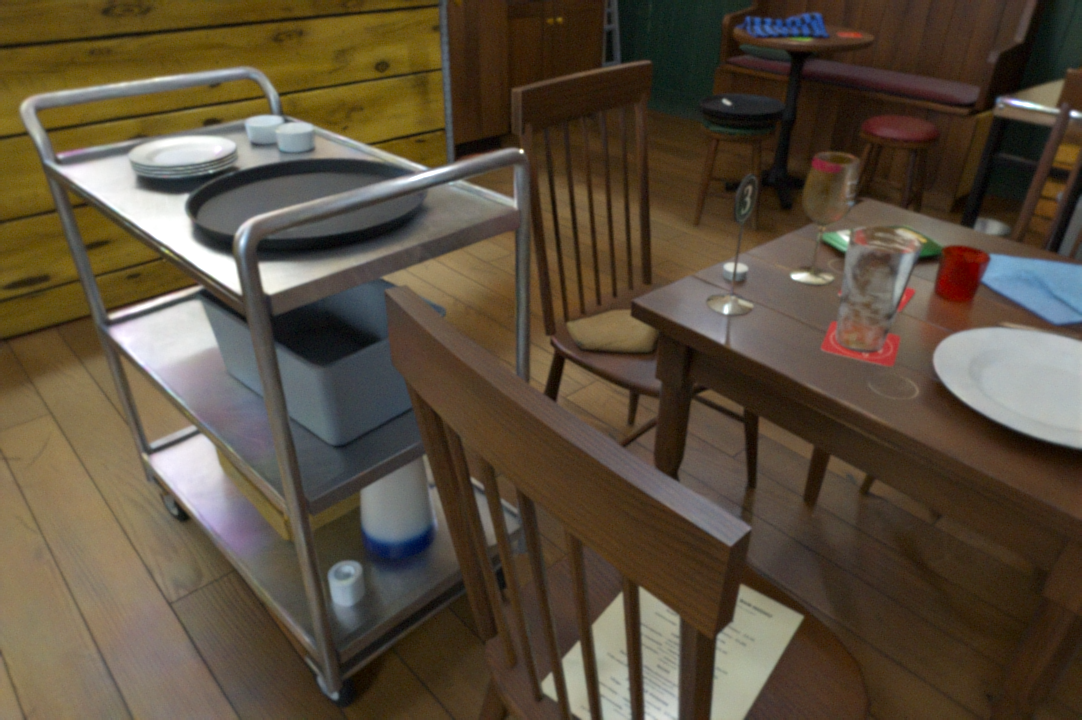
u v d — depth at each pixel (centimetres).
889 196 372.7
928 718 137.1
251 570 137.2
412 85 308.7
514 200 115.6
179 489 157.0
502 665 93.5
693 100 487.8
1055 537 84.1
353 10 280.0
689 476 193.0
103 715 135.7
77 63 229.1
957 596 161.0
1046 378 97.4
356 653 130.7
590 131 467.4
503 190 374.2
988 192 378.2
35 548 169.5
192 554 168.6
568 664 93.5
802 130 395.3
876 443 97.5
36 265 242.5
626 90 163.0
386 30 292.0
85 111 235.3
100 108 237.7
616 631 97.8
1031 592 162.2
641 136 170.3
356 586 131.2
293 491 103.3
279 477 112.1
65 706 137.1
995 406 89.9
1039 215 332.6
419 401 74.2
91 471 191.9
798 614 100.4
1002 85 337.5
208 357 140.3
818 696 90.4
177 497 154.5
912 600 160.0
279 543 144.5
